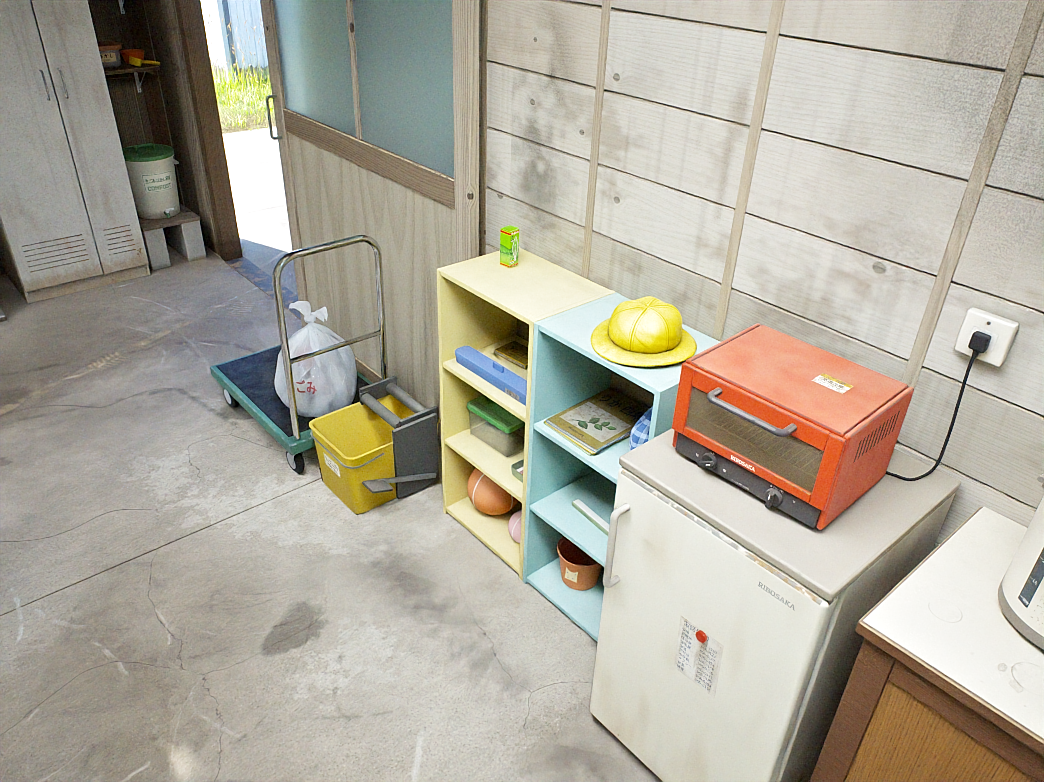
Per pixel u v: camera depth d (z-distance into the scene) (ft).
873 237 5.065
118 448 9.623
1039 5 4.001
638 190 6.429
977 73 4.307
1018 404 4.724
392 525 8.613
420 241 8.782
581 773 6.247
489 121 7.561
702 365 4.792
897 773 4.444
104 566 7.964
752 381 4.650
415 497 9.023
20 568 7.905
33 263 12.535
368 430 9.374
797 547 4.493
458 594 7.798
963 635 4.156
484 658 7.154
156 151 13.678
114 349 11.645
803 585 4.362
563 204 7.157
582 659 7.181
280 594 7.724
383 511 8.802
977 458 5.021
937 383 5.059
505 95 7.269
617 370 5.861
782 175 5.409
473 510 8.715
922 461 5.314
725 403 4.532
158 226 13.765
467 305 7.664
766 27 5.150
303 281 11.473
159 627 7.336
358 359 10.957
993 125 4.330
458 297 7.543
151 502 8.806
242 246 15.108
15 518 8.517
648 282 6.677
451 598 7.749
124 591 7.693
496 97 7.372
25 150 11.822
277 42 9.799
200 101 13.021
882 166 4.875
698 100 5.721
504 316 8.068
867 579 4.561
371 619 7.496
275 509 8.773
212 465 9.400
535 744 6.447
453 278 7.131
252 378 10.029
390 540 8.414
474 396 8.282
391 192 8.909
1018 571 4.137
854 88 4.849
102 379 10.937
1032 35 4.064
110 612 7.467
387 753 6.339
